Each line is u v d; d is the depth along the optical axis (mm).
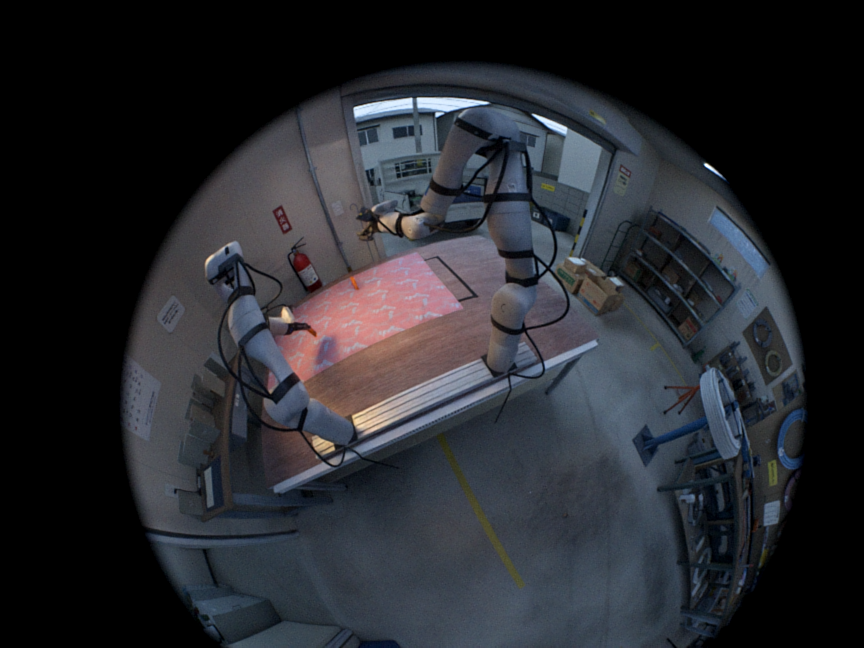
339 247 968
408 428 660
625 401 1448
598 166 736
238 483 673
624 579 840
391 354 775
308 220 669
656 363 1635
